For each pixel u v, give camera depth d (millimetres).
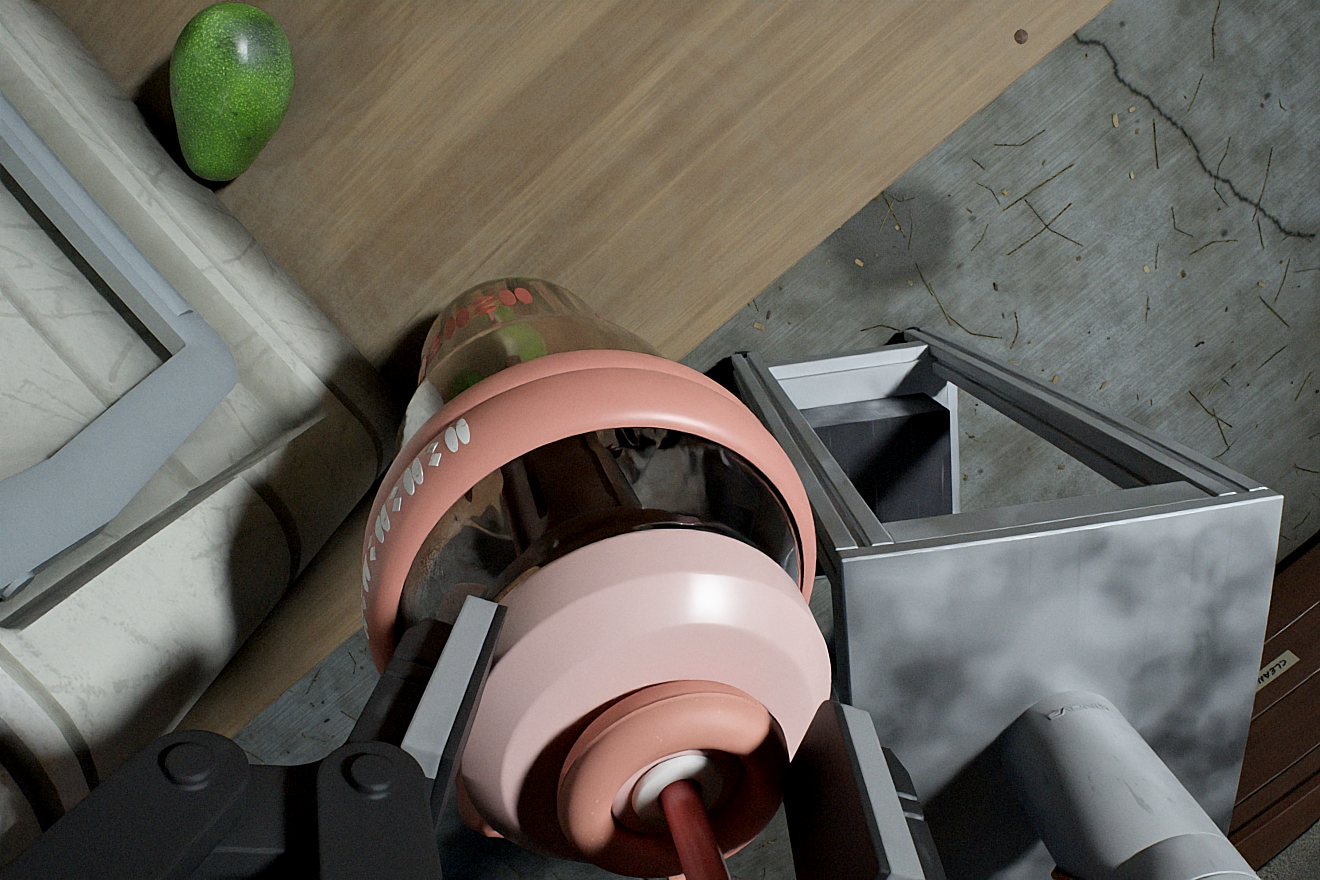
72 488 196
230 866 77
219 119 347
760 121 388
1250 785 1032
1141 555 494
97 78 361
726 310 417
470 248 411
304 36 381
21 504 180
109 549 210
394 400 412
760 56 379
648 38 378
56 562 195
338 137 396
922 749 541
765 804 136
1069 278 1177
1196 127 1101
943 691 527
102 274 277
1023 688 525
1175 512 485
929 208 1154
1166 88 1087
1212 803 554
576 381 161
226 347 302
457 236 409
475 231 408
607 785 126
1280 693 1101
